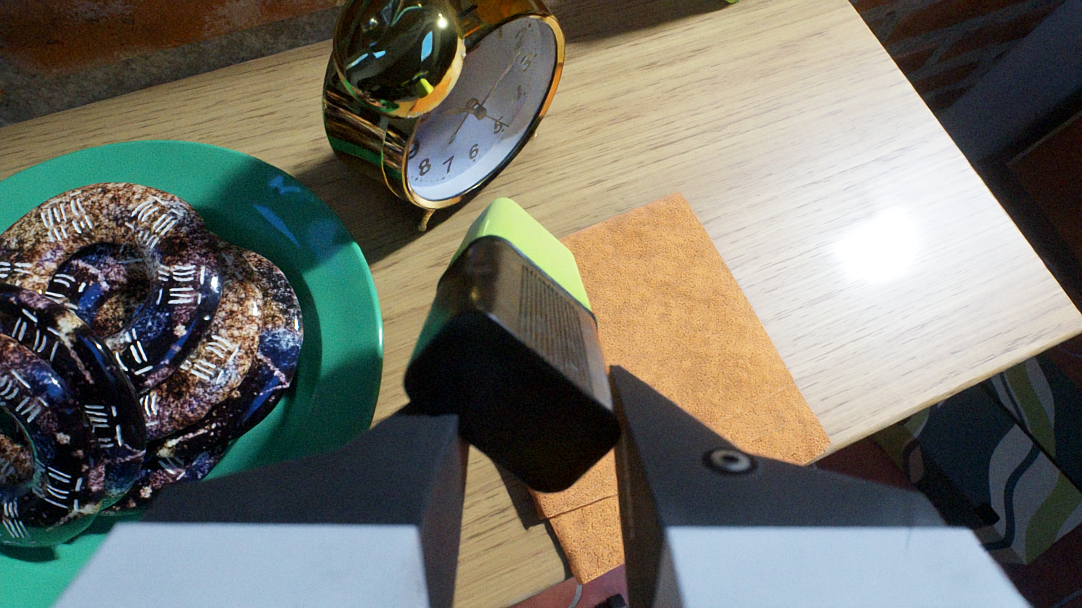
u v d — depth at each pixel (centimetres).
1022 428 116.2
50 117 32.4
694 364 29.1
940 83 81.9
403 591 6.4
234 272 24.8
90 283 24.3
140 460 22.0
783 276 32.1
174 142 28.2
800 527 7.4
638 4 38.1
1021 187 131.1
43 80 30.7
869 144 35.5
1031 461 100.1
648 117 35.1
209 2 30.4
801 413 29.0
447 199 29.6
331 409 25.3
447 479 9.3
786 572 6.5
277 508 7.6
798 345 30.7
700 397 28.5
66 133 32.1
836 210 33.7
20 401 19.7
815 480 8.2
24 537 22.1
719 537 6.9
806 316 31.3
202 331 23.2
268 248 28.5
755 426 28.5
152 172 28.3
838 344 30.9
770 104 36.0
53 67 30.2
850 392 30.1
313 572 6.5
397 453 8.9
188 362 23.5
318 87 34.2
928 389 30.4
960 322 31.8
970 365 31.0
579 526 26.6
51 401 19.7
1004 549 99.5
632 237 31.3
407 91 19.2
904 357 30.9
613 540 26.5
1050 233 128.7
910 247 33.2
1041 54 89.5
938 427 103.0
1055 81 105.3
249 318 24.3
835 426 29.4
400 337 29.5
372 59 19.1
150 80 33.3
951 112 97.6
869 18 58.9
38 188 27.4
